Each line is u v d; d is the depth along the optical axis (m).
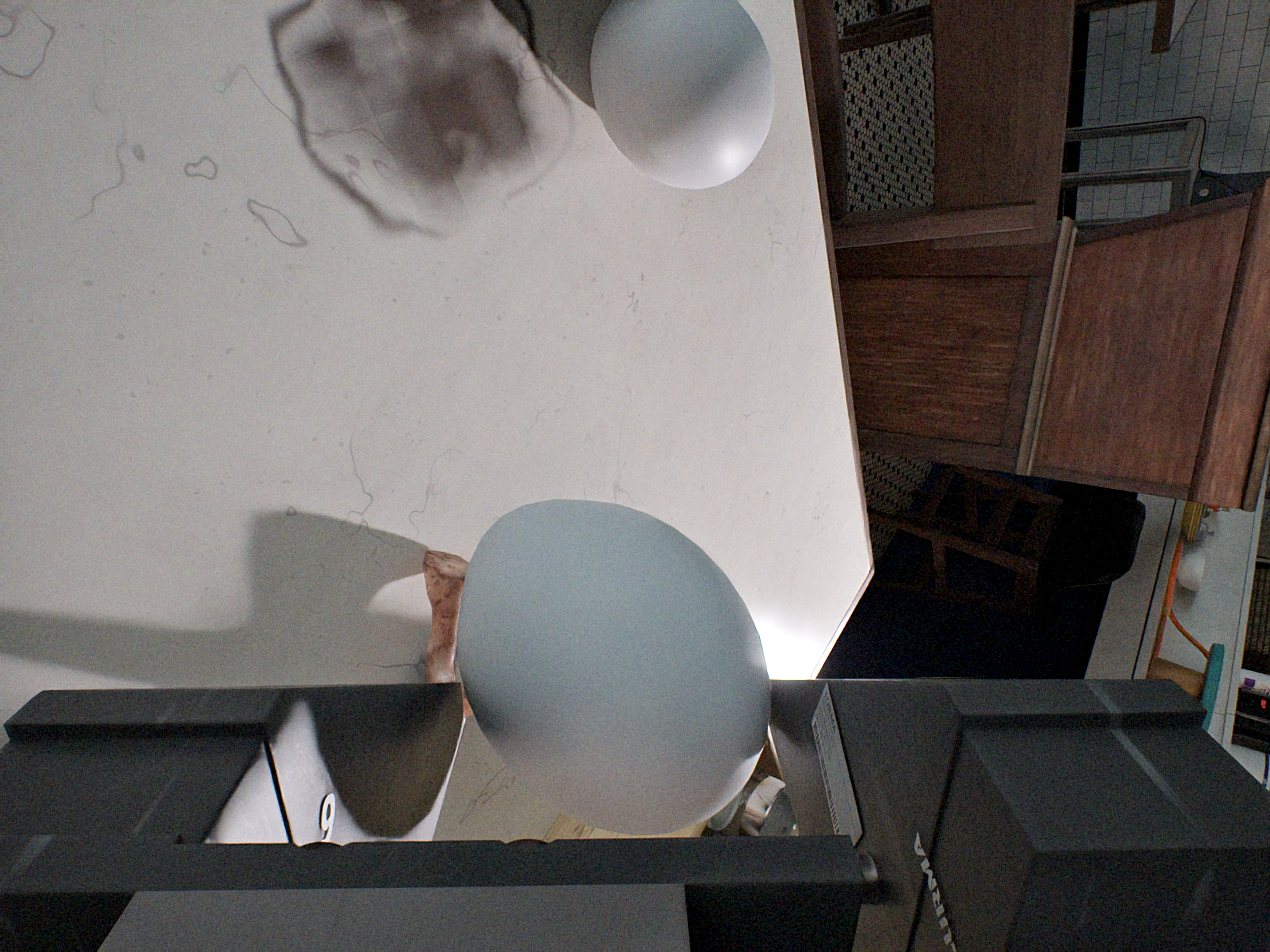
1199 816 0.063
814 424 0.476
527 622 0.135
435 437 0.246
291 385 0.205
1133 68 3.624
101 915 0.053
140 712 0.072
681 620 0.137
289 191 0.196
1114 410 1.262
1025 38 0.601
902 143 2.384
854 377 1.570
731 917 0.055
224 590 0.200
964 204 0.690
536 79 0.254
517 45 0.245
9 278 0.154
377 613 0.239
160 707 0.072
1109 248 1.272
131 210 0.169
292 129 0.194
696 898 0.054
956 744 0.074
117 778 0.067
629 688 0.131
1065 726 0.073
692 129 0.247
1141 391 1.232
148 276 0.174
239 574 0.202
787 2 0.368
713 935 0.056
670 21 0.231
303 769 0.080
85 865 0.054
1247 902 0.063
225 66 0.179
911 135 2.431
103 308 0.168
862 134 2.143
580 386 0.297
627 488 0.332
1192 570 2.366
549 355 0.280
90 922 0.054
